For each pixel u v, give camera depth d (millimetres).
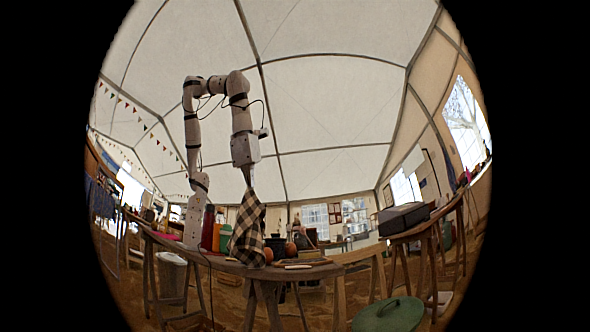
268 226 4835
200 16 983
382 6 832
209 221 642
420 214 494
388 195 3641
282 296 1515
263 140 3470
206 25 1186
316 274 273
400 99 2401
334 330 581
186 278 770
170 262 767
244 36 1649
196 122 485
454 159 848
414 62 1457
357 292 1387
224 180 4485
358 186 4563
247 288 284
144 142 3238
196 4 757
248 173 399
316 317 1016
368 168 3975
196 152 526
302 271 287
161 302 382
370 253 656
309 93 2669
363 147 3485
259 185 4588
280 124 3179
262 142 3510
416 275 858
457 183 669
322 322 891
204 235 596
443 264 364
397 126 2796
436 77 934
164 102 2276
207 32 1312
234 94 370
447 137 1011
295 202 5086
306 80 2495
